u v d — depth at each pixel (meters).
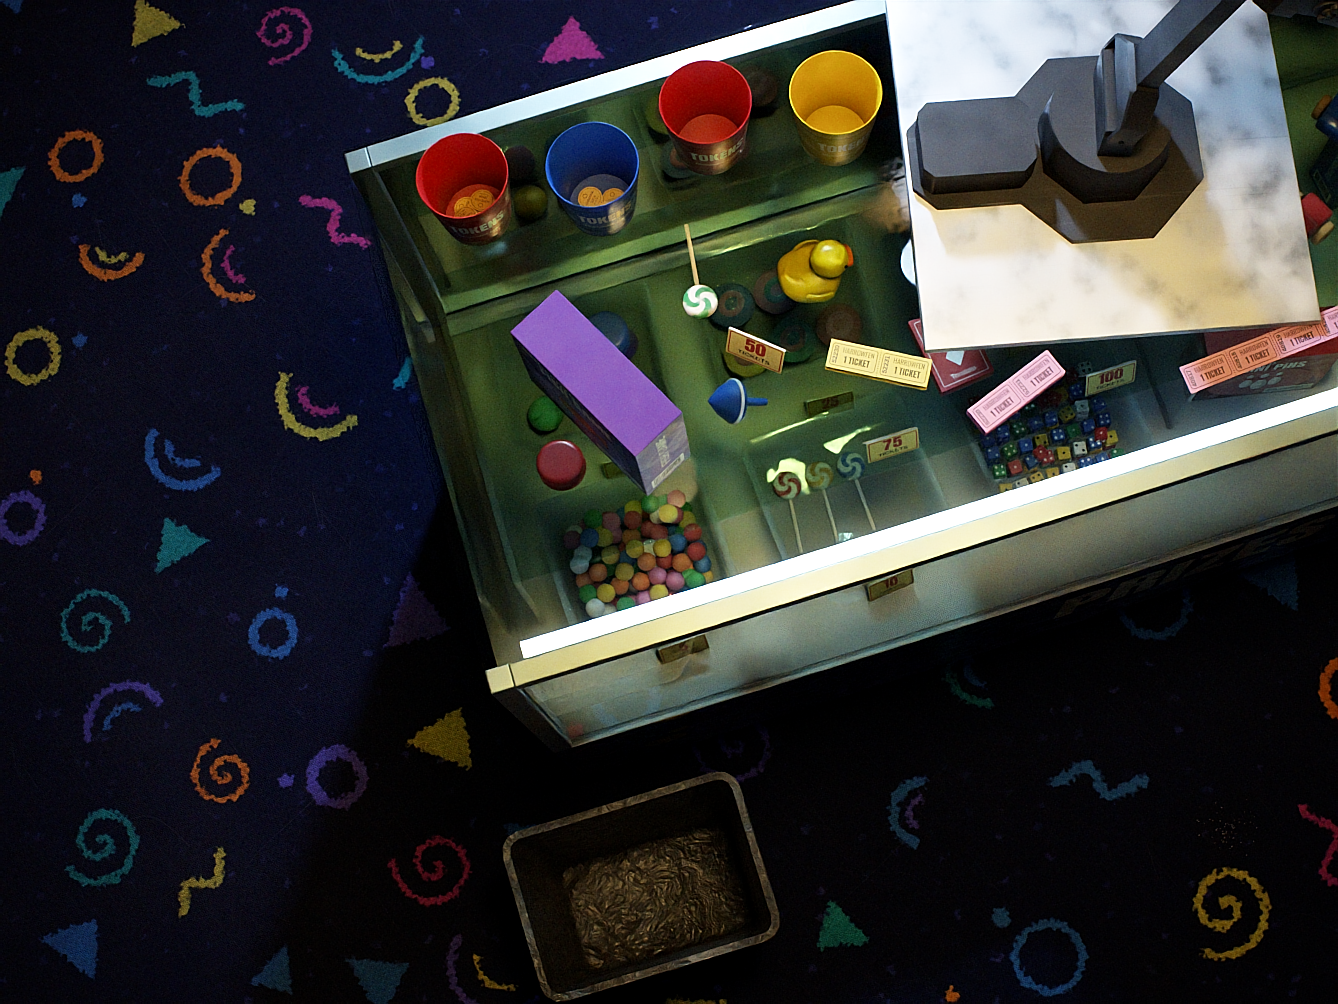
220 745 2.834
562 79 3.058
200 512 2.922
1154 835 2.724
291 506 2.915
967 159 1.934
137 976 2.758
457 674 2.839
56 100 3.107
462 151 1.960
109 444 2.957
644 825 2.642
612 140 1.947
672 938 2.724
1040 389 1.925
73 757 2.842
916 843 2.742
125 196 3.056
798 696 2.560
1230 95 1.993
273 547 2.902
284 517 2.912
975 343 1.944
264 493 2.923
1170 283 1.947
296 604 2.879
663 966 2.419
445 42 3.087
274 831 2.799
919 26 2.031
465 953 2.742
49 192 3.067
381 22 3.102
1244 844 2.713
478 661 2.842
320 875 2.780
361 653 2.855
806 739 2.787
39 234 3.050
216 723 2.842
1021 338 1.943
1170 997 2.668
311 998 2.738
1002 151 1.934
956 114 1.947
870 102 1.968
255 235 3.025
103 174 3.068
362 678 2.846
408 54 3.085
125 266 3.027
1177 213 1.965
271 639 2.868
